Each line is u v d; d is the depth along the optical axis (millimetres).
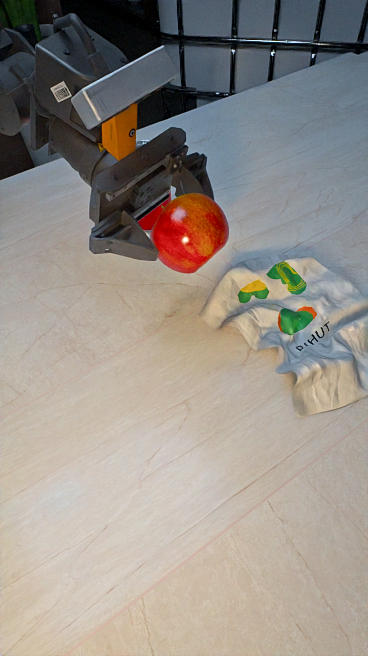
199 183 429
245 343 528
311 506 406
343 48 1618
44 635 353
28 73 418
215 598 364
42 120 420
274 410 470
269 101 926
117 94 328
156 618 357
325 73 1002
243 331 510
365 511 402
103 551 390
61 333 550
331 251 624
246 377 498
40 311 575
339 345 480
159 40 1896
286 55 1713
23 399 492
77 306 578
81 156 414
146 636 349
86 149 406
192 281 598
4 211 719
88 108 322
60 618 359
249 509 407
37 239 670
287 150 800
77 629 354
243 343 528
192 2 1656
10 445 458
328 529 393
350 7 1545
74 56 356
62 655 344
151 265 622
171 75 355
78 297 588
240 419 465
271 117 881
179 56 1799
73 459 445
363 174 741
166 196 488
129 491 422
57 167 797
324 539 388
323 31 1621
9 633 355
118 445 453
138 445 452
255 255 626
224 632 349
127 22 3468
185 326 549
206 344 530
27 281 612
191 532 397
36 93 383
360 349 504
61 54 352
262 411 470
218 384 494
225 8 1644
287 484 420
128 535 397
